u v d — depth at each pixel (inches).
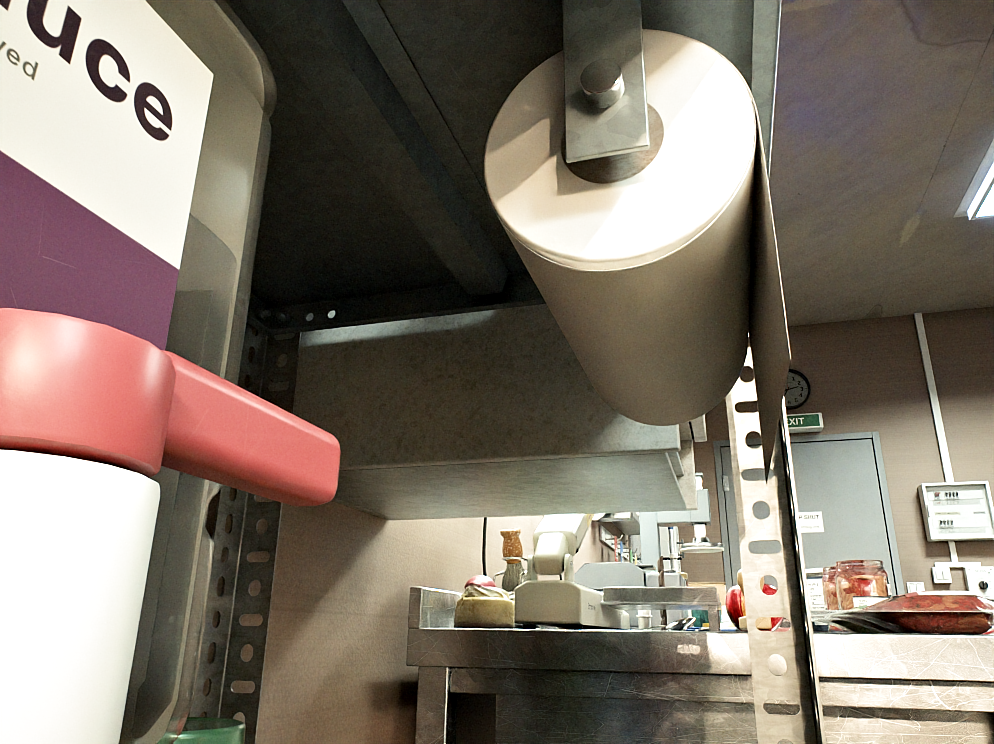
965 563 163.90
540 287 13.67
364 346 27.10
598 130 11.13
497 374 25.15
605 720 34.76
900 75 107.30
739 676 32.31
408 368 26.25
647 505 32.11
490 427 24.59
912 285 170.05
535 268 12.47
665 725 33.96
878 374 182.81
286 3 13.14
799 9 96.36
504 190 12.05
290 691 27.99
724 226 11.35
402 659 37.57
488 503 32.19
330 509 31.97
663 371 15.29
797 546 18.66
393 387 26.18
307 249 23.09
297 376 27.55
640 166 11.44
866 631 43.95
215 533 23.34
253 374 25.98
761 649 19.01
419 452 25.06
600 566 57.13
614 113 11.14
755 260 14.58
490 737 49.55
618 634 33.58
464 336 26.01
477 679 35.53
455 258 21.89
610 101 11.13
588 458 23.92
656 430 22.93
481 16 14.33
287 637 28.10
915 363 181.11
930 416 176.28
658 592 39.87
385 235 22.21
